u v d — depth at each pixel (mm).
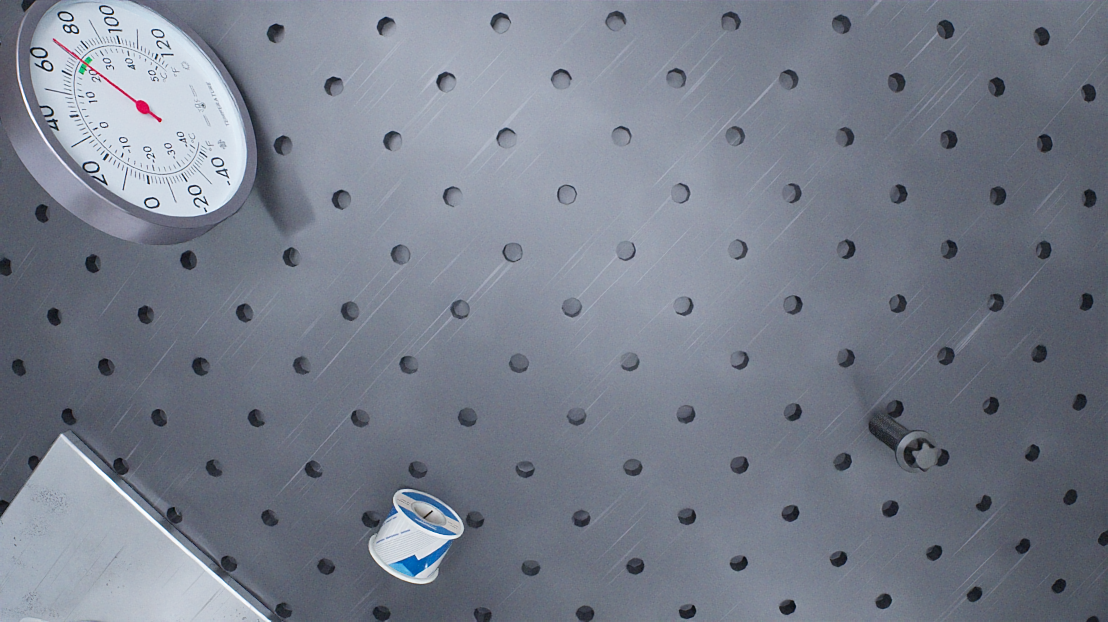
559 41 457
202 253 478
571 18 455
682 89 461
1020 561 508
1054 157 464
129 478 503
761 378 488
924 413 491
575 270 479
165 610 505
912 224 472
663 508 502
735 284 479
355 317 496
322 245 477
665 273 479
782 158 467
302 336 486
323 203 473
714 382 489
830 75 459
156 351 489
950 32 458
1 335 488
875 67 457
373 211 474
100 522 495
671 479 499
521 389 491
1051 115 460
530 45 458
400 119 465
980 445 495
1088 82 456
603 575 510
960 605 513
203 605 504
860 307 481
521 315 483
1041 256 482
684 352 486
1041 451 495
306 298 482
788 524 504
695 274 478
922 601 513
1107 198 468
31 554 500
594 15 455
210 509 505
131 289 482
